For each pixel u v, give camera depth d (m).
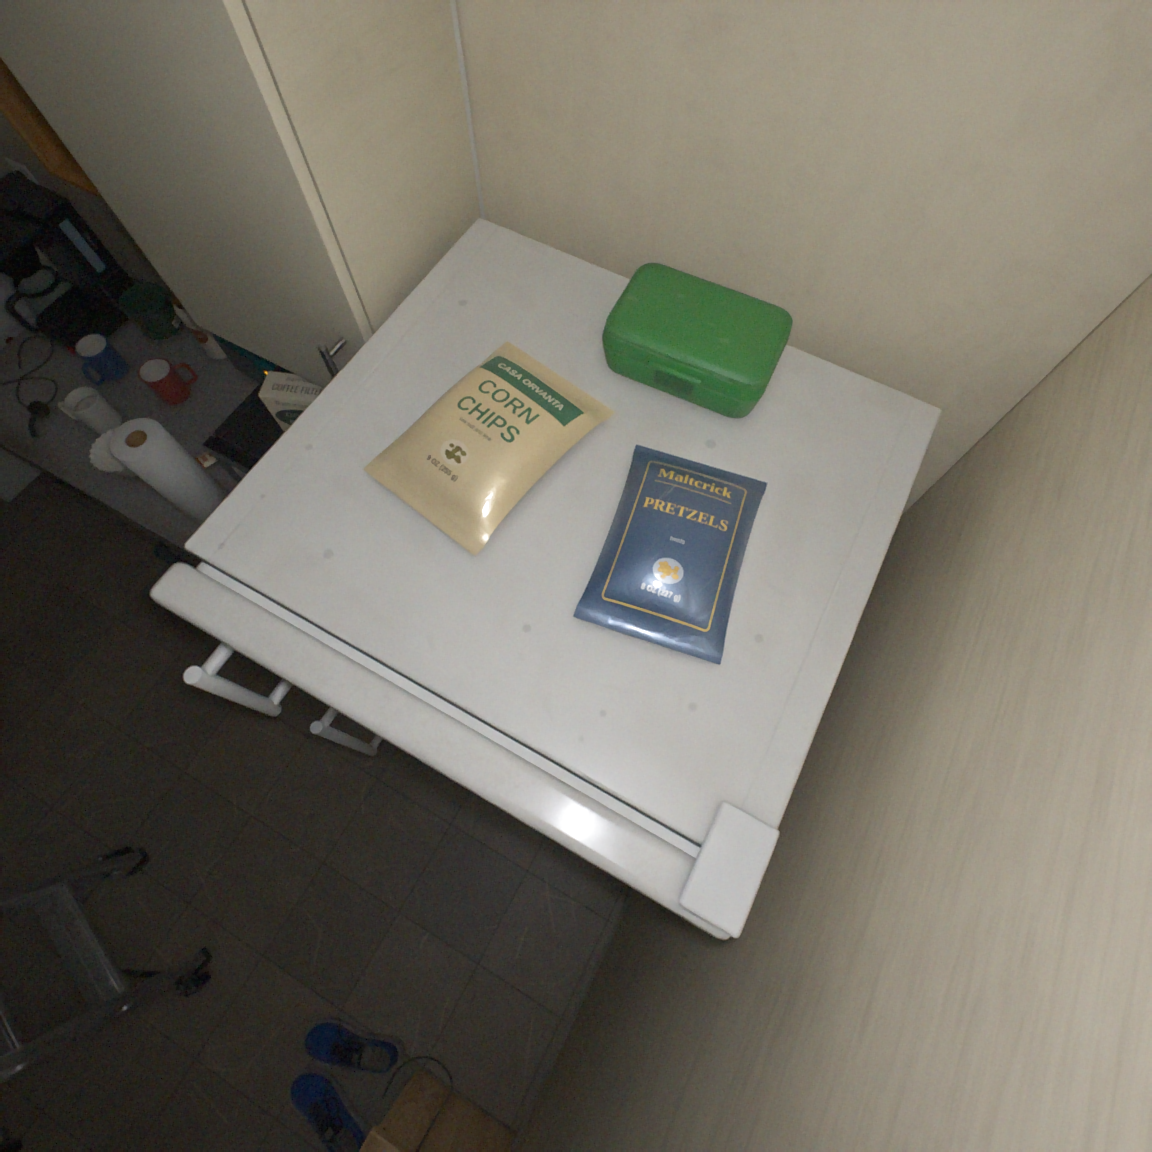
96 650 2.325
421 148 0.788
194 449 1.613
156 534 1.549
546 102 0.781
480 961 1.964
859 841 0.619
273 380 1.185
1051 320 0.700
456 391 0.713
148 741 2.202
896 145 0.635
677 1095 0.750
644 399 0.780
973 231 0.665
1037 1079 0.305
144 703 2.253
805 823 0.790
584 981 1.949
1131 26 0.491
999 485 0.727
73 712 2.235
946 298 0.738
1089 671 0.416
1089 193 0.590
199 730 2.220
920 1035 0.399
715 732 0.622
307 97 0.617
